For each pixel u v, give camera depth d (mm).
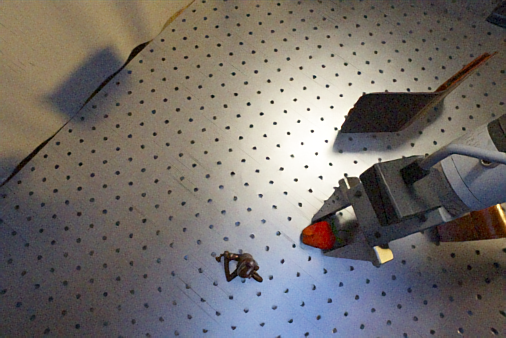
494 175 217
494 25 493
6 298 378
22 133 396
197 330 370
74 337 366
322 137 438
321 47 479
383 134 440
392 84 462
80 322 370
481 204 236
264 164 427
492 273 390
